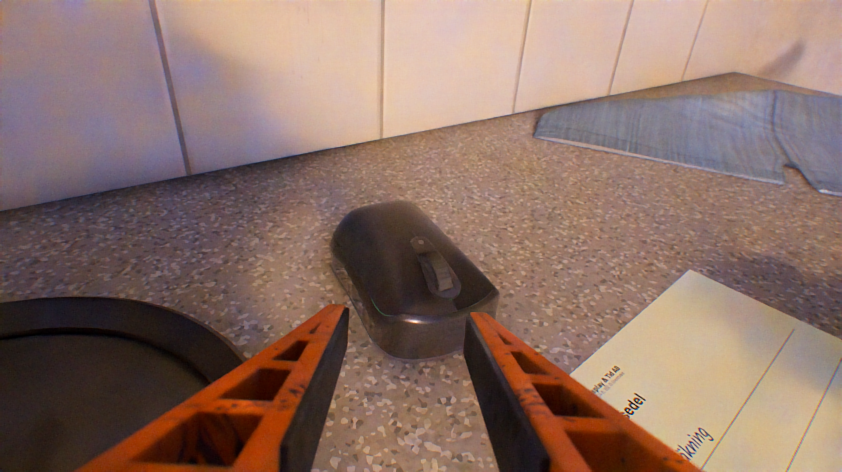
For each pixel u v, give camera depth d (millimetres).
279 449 52
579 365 196
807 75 866
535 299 231
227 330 204
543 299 232
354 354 196
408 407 175
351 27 341
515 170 360
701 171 375
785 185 360
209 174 329
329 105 359
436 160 368
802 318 229
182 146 314
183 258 246
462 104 432
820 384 193
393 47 367
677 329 217
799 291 247
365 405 175
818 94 604
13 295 216
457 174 349
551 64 473
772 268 264
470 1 387
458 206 307
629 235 287
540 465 53
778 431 173
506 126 443
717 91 593
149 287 225
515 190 331
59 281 226
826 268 267
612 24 496
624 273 253
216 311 213
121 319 180
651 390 187
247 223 277
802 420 178
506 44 429
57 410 149
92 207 284
